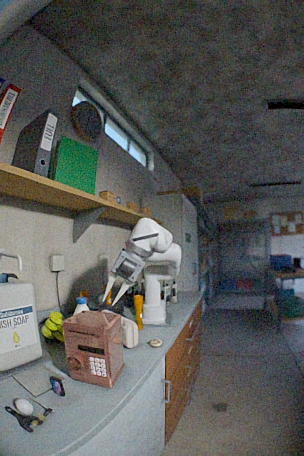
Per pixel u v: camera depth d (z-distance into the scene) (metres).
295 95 1.171
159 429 0.511
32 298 0.470
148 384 0.475
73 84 0.998
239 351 1.814
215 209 5.373
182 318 0.925
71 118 1.014
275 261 2.572
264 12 0.440
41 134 0.575
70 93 0.985
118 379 0.418
